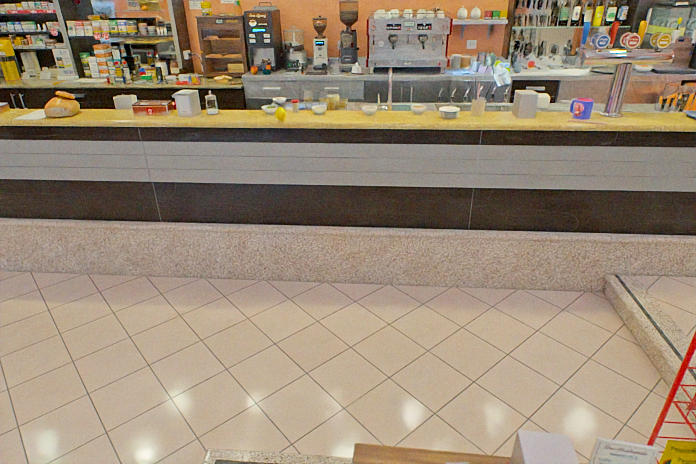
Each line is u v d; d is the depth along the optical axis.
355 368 2.472
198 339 2.693
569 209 2.825
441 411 2.216
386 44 4.449
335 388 2.351
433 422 2.161
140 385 2.388
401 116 2.746
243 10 4.748
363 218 2.970
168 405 2.271
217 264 3.189
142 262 3.234
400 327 2.761
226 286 3.164
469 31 4.664
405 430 2.125
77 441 2.098
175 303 3.002
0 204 3.148
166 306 2.975
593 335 2.674
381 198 2.895
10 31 4.794
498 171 2.737
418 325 2.774
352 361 2.518
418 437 2.091
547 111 3.052
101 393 2.344
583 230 2.882
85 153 2.905
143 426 2.165
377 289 3.107
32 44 4.855
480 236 2.899
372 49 4.480
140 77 4.892
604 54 2.526
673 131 2.540
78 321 2.854
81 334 2.746
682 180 2.671
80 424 2.180
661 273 2.939
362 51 4.836
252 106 4.569
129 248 3.188
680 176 2.662
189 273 3.244
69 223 3.116
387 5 4.617
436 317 2.838
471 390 2.327
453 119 2.669
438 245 2.978
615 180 2.704
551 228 2.894
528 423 2.148
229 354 2.579
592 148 2.629
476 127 2.595
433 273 3.079
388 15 4.194
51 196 3.086
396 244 3.000
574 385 2.346
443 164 2.745
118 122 2.760
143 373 2.462
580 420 2.159
